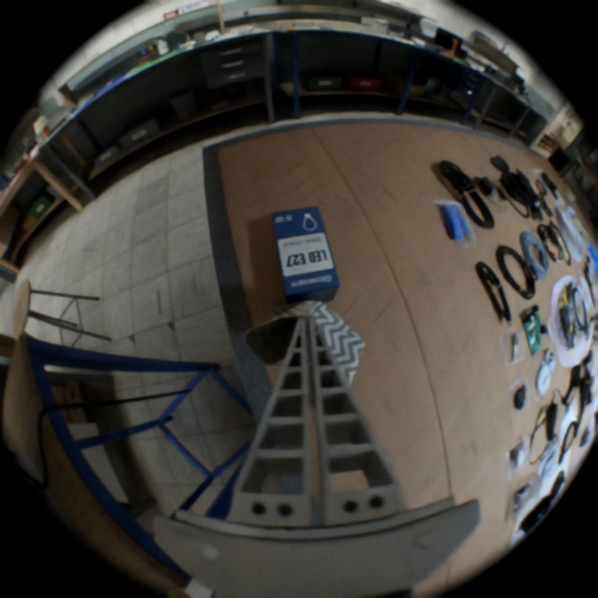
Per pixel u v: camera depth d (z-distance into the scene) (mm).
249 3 570
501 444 224
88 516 61
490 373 269
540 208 396
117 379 951
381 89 1555
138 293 1103
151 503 673
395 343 290
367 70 1520
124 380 952
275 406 93
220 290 322
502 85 909
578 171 644
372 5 627
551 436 187
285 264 257
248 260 328
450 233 344
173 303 1084
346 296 310
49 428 97
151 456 826
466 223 353
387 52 1246
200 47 651
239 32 776
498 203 367
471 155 433
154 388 949
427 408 261
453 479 217
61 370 932
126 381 951
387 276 319
